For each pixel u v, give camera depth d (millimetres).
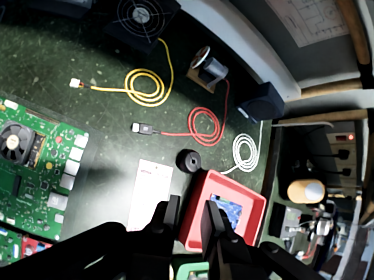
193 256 293
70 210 172
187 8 178
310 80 319
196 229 288
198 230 291
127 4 134
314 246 919
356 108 316
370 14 78
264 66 268
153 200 241
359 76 208
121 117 205
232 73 331
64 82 151
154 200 242
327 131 366
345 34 153
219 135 314
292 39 232
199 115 283
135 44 195
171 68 240
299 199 434
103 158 196
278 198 478
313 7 139
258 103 301
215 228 77
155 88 230
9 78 98
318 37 195
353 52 178
